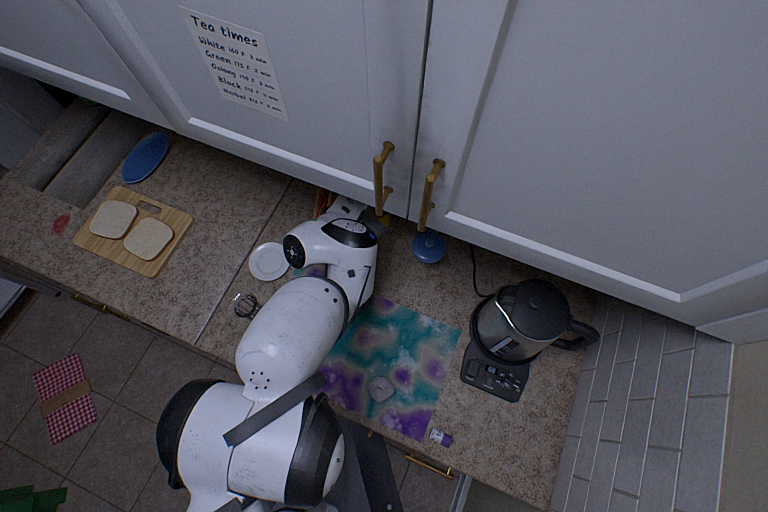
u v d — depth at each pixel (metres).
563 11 0.261
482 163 0.429
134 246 1.061
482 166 0.434
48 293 1.926
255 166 1.186
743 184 0.321
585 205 0.422
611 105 0.306
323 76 0.410
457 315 1.010
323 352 0.503
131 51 0.502
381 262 1.066
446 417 0.919
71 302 1.976
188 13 0.408
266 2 0.355
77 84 0.664
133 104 0.644
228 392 0.466
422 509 1.629
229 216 1.124
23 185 1.169
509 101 0.342
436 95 0.359
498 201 0.480
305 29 0.364
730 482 0.466
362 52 0.361
